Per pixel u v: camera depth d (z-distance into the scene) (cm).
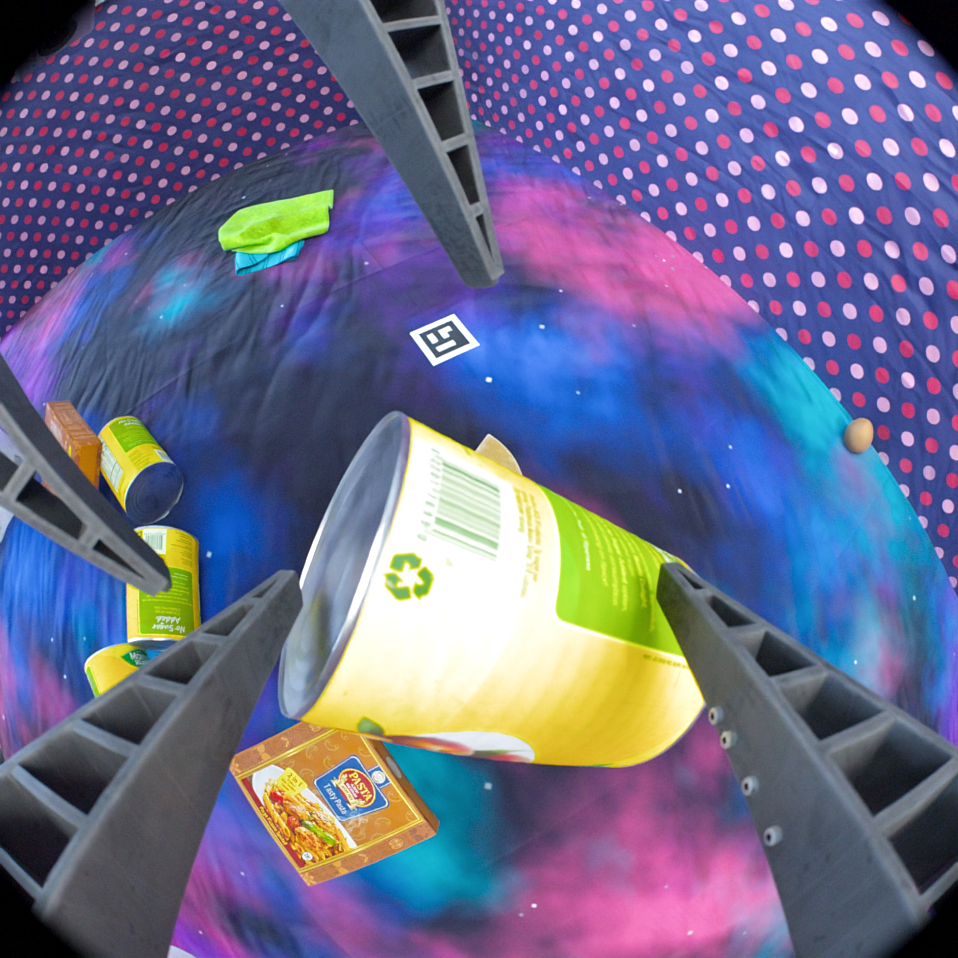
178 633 30.4
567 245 59.6
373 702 7.4
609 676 9.1
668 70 40.1
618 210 65.2
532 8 46.4
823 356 49.3
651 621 10.0
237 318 52.6
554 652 8.4
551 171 70.3
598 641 9.0
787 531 42.0
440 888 27.3
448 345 50.4
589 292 55.2
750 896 24.8
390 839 26.6
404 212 62.6
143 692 5.1
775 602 38.7
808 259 43.3
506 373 48.9
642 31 37.3
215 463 43.5
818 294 44.9
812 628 37.4
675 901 25.8
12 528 38.2
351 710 7.4
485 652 7.8
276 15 45.2
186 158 64.1
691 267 59.5
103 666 26.9
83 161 45.0
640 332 52.6
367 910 25.7
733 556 40.8
